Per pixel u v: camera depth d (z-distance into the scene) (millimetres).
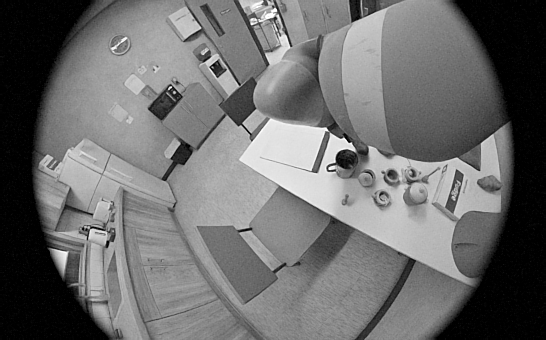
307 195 520
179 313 528
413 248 278
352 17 1005
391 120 68
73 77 629
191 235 1495
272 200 865
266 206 860
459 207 227
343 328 566
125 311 317
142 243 845
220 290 1038
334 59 89
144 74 1426
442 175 312
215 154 2048
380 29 50
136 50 1169
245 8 5430
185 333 410
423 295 320
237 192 1554
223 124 2381
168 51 1531
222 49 2019
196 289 828
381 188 418
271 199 871
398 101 58
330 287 788
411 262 595
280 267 594
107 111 1195
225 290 1026
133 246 738
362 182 411
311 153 593
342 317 622
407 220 329
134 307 339
